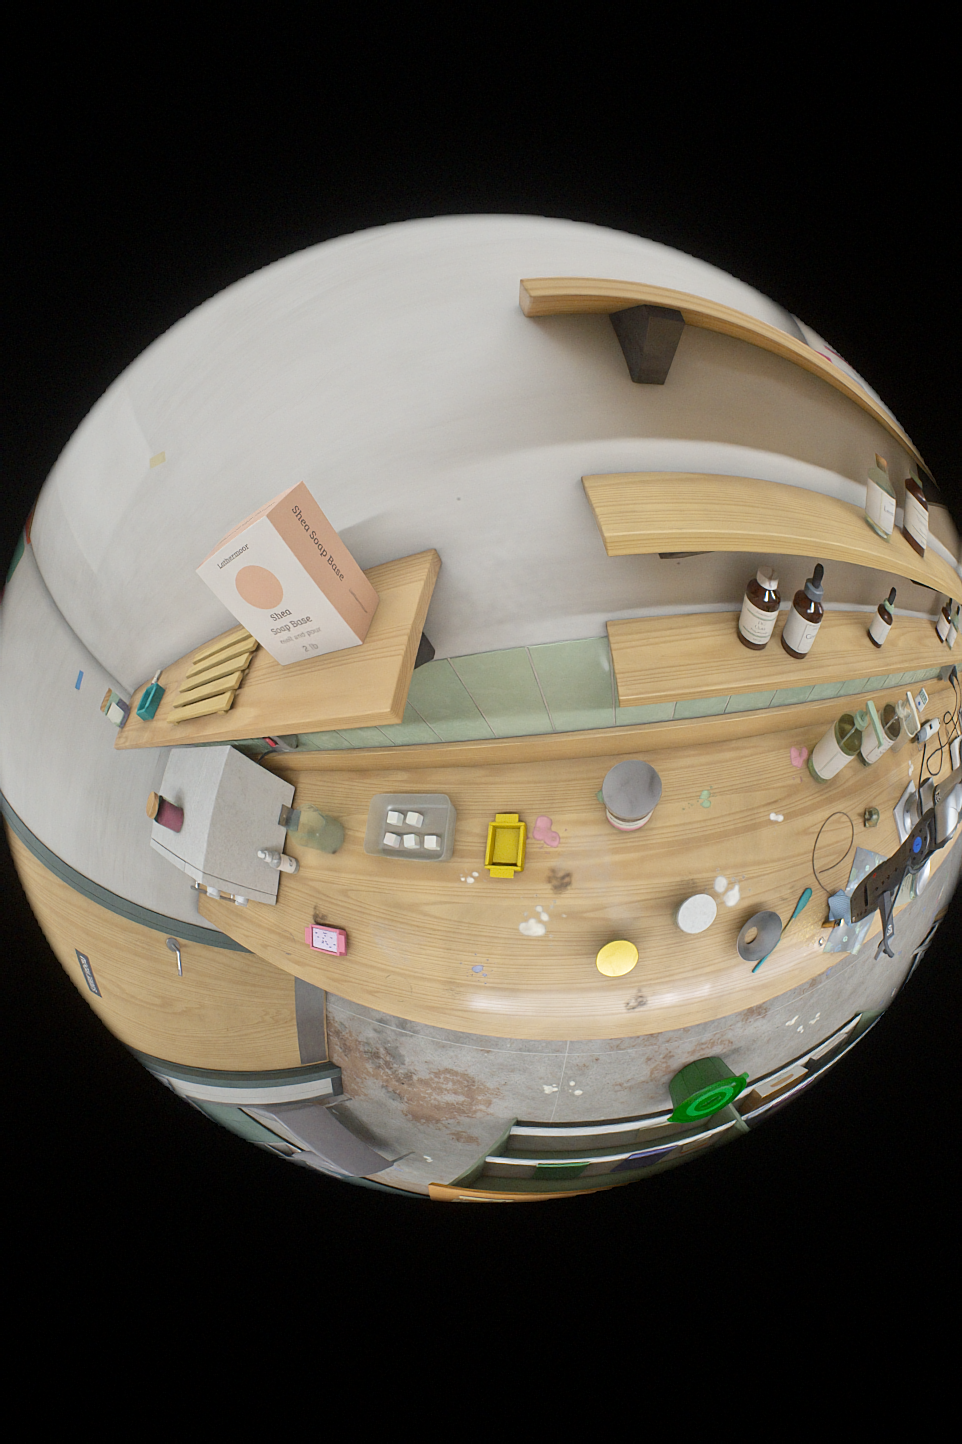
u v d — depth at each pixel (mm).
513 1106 739
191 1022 425
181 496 243
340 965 611
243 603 257
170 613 424
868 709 320
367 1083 903
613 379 178
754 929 419
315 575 244
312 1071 801
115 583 326
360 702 268
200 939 724
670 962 455
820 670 296
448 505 316
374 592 326
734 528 186
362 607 306
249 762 755
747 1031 624
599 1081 754
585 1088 743
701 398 166
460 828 730
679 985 418
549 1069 875
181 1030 326
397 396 207
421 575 335
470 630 471
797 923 373
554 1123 594
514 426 237
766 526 179
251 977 924
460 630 472
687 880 533
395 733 726
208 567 216
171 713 381
